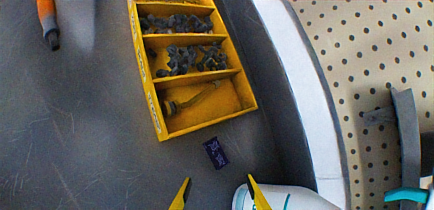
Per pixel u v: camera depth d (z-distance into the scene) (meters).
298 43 0.262
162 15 0.240
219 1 0.337
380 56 0.139
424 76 0.089
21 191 0.093
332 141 0.244
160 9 0.224
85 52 0.174
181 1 0.274
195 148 0.228
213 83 0.254
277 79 0.278
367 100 0.168
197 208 0.207
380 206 0.151
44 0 0.117
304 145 0.257
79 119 0.158
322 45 0.206
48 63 0.143
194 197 0.210
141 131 0.196
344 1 0.155
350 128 0.195
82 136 0.156
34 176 0.110
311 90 0.263
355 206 0.189
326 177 0.262
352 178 0.196
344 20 0.166
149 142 0.198
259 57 0.299
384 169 0.151
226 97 0.271
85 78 0.170
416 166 0.073
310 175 0.252
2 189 0.073
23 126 0.113
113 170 0.167
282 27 0.279
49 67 0.143
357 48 0.164
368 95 0.165
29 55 0.125
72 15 0.167
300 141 0.262
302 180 0.267
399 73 0.121
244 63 0.321
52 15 0.130
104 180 0.159
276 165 0.302
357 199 0.187
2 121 0.092
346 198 0.225
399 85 0.124
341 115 0.205
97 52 0.184
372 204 0.163
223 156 0.237
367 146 0.174
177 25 0.241
